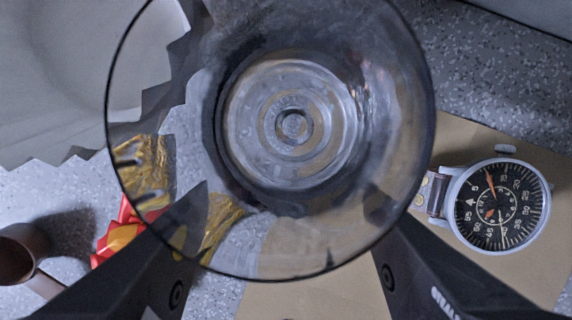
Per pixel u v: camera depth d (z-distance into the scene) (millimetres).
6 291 241
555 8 184
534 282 230
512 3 194
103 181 227
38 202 230
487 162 164
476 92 214
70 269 237
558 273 229
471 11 207
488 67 211
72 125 134
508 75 212
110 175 226
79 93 157
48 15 152
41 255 218
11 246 228
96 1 151
